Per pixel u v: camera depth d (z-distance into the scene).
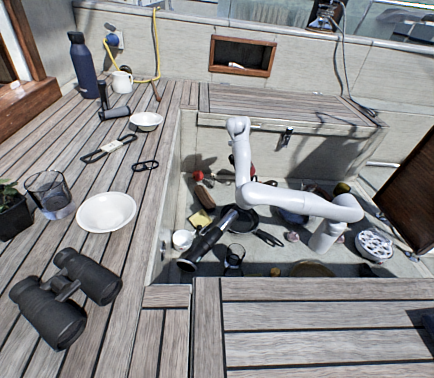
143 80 1.375
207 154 1.324
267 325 0.423
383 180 1.585
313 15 2.379
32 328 0.379
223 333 0.406
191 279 0.893
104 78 1.325
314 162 1.404
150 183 0.682
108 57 1.397
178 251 0.982
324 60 1.479
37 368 0.342
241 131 0.912
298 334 0.417
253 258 0.996
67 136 0.824
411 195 1.049
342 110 1.369
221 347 0.388
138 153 0.793
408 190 1.065
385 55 1.472
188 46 1.387
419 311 0.476
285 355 0.390
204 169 1.401
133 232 0.546
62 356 0.356
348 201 0.863
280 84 1.553
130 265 0.481
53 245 0.496
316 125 1.208
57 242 0.502
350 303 0.472
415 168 1.037
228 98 1.305
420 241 0.997
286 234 1.120
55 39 1.115
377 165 1.706
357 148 1.346
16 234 0.501
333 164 1.422
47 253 0.480
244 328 0.415
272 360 0.383
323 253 1.053
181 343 0.386
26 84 0.928
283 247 1.059
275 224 1.161
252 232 1.105
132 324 0.399
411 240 1.038
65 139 0.808
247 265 0.967
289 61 1.470
